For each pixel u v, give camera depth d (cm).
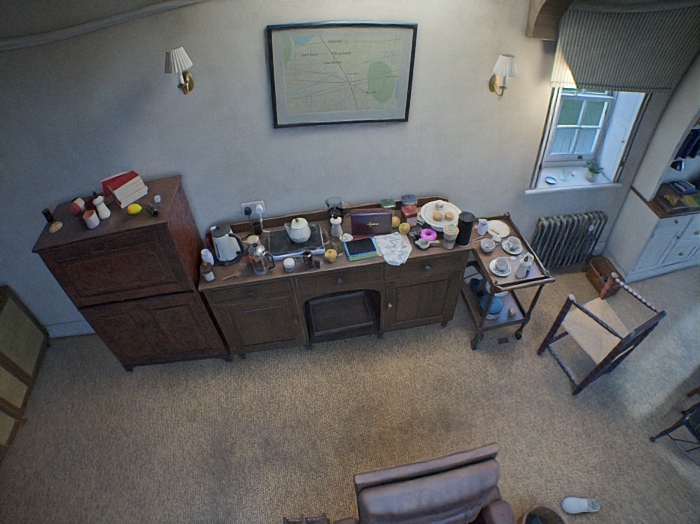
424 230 243.7
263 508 211.8
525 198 279.3
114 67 167.6
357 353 289.7
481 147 242.0
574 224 283.6
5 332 240.4
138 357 273.5
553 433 230.3
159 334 256.4
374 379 273.7
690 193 273.7
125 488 216.4
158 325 250.8
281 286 236.1
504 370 269.6
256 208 248.4
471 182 261.9
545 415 240.6
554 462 215.7
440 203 243.2
